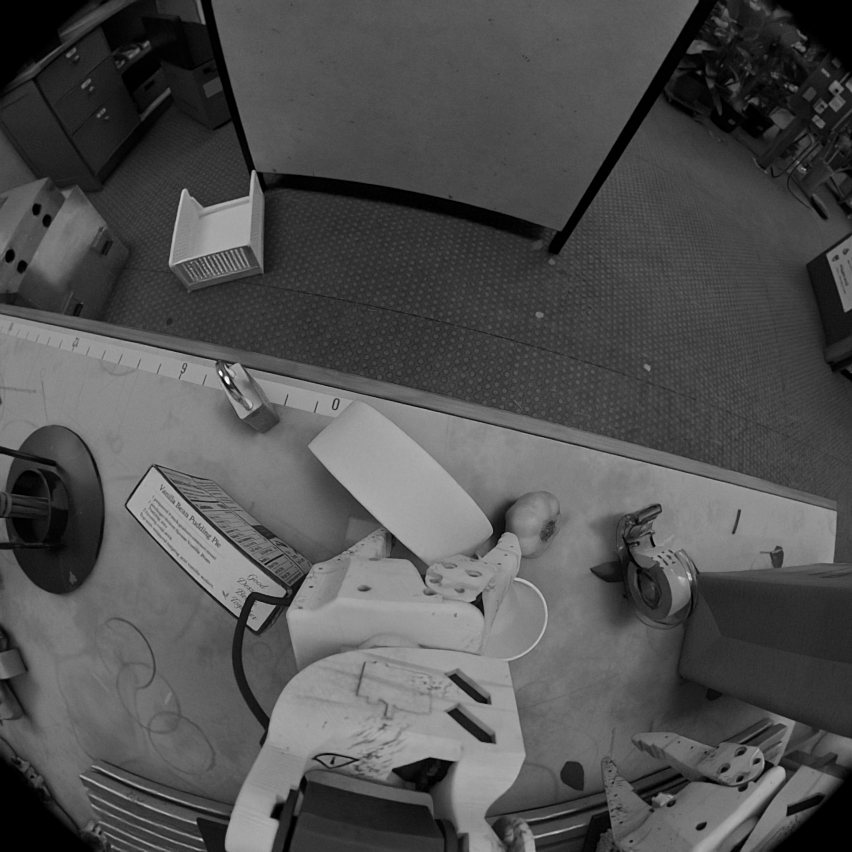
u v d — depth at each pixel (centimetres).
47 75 56.4
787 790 5.2
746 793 6.1
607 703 26.2
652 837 7.1
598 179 102.8
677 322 145.8
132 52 97.7
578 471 30.5
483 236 142.6
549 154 99.2
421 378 126.0
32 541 21.4
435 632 11.1
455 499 18.1
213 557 17.8
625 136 83.7
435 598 11.3
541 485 29.9
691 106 200.2
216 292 125.0
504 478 29.7
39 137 83.7
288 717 7.2
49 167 105.6
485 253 140.6
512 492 29.6
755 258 169.6
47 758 16.2
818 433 147.2
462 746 7.2
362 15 61.5
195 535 17.9
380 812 5.5
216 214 131.7
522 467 30.1
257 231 126.1
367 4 58.0
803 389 151.8
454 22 61.9
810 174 213.8
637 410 133.1
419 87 84.3
